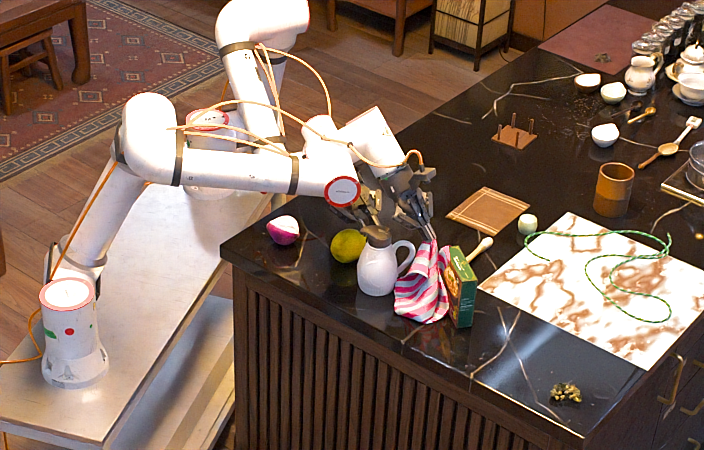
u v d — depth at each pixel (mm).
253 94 2945
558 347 2675
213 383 3485
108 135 4954
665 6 4176
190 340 3548
